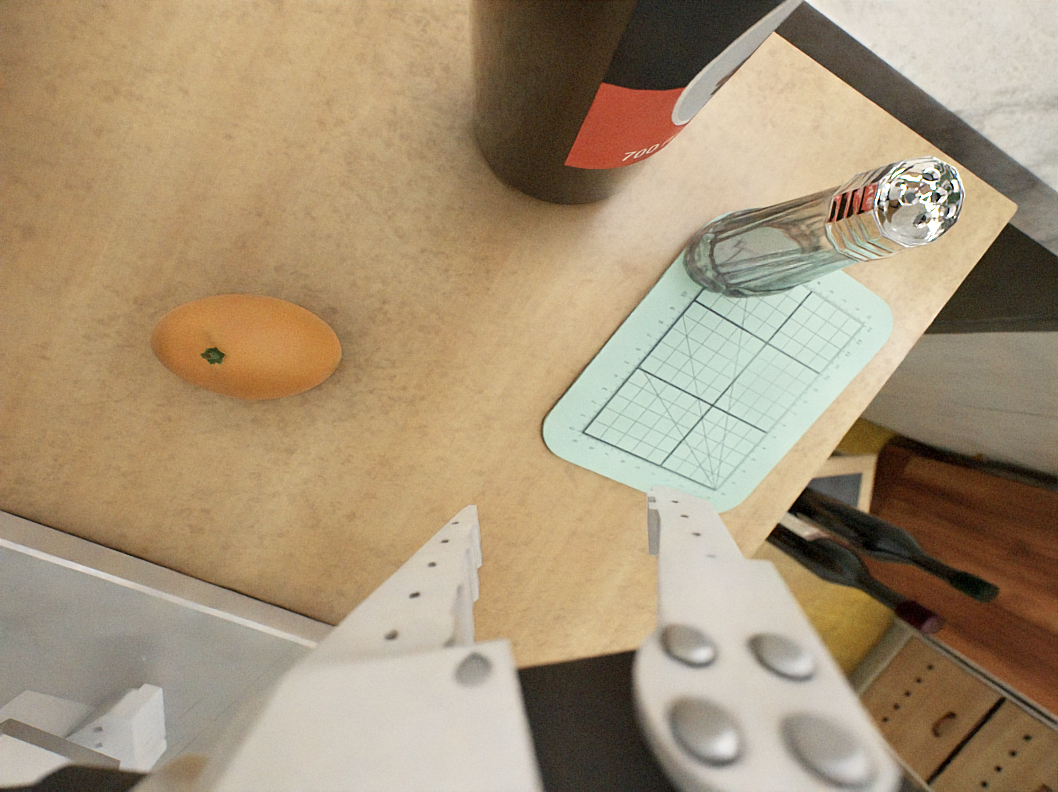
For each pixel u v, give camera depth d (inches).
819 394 8.11
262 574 7.08
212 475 6.52
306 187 5.79
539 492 7.65
